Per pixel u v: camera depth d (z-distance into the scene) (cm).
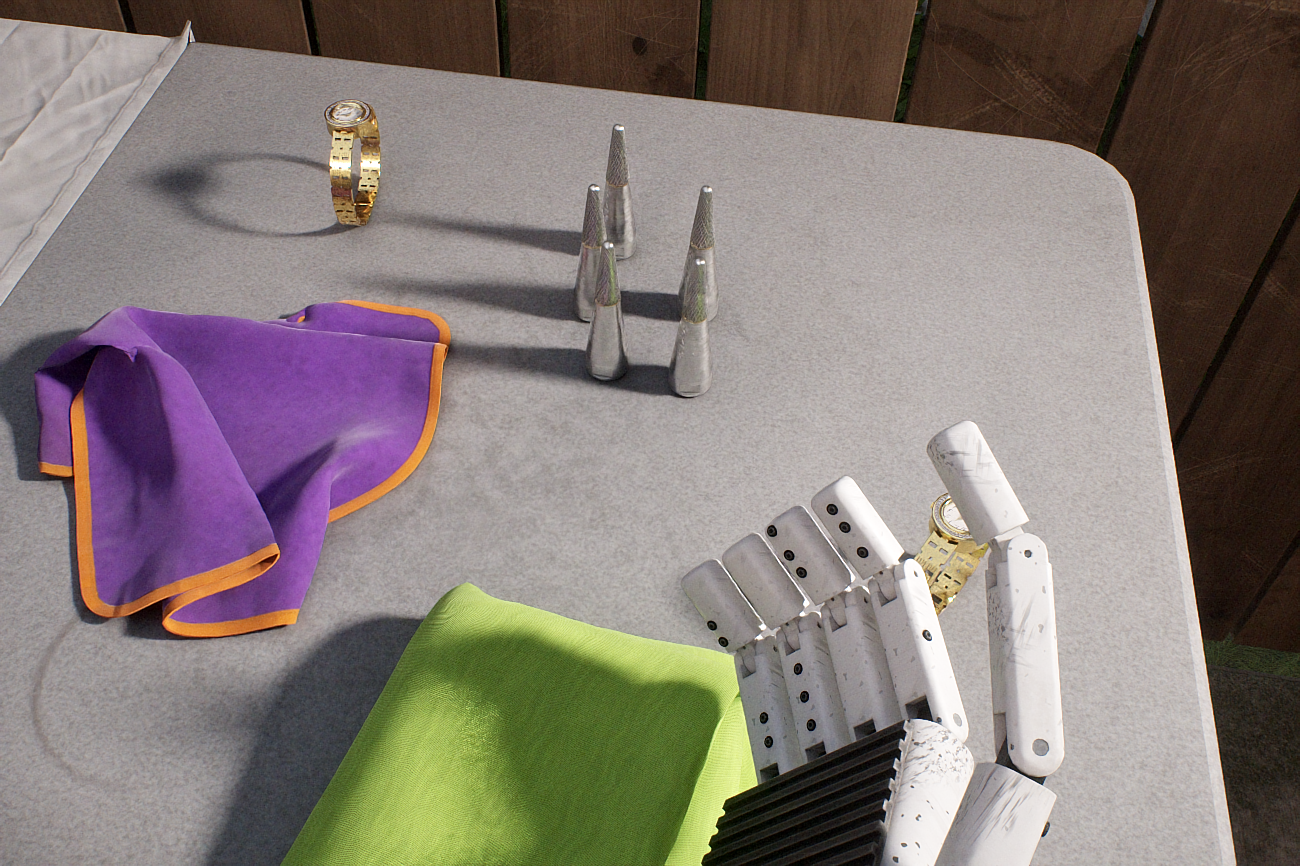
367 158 68.3
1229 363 105.4
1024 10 85.7
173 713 47.5
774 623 40.6
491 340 61.1
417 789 41.7
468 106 73.9
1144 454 57.3
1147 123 90.4
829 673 39.6
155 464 53.9
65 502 54.0
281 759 46.4
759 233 66.9
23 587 51.1
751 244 66.3
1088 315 63.4
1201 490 117.0
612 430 57.5
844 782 34.3
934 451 31.8
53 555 52.2
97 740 46.7
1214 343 104.1
